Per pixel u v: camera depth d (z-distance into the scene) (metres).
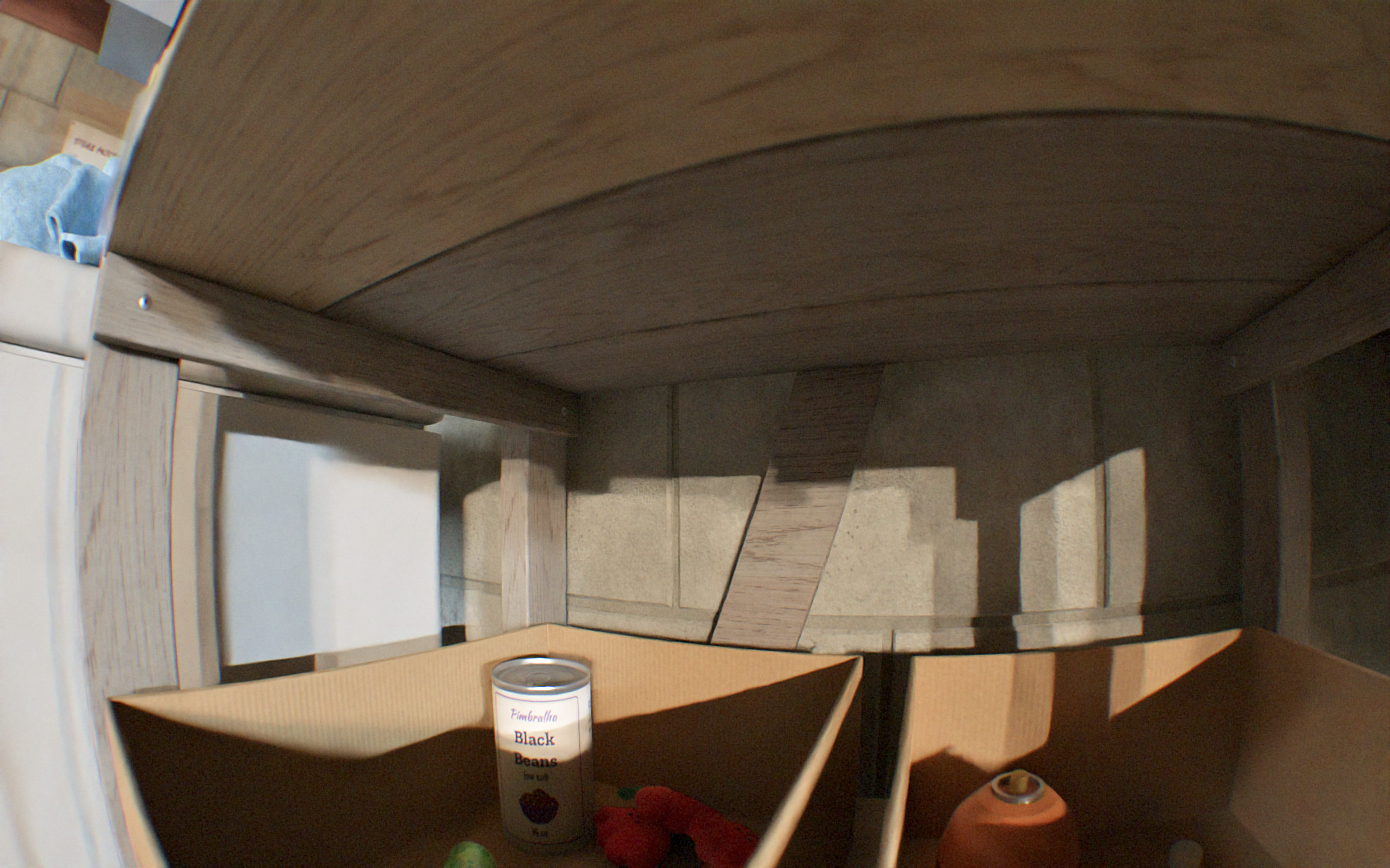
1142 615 0.351
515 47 0.120
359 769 0.276
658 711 0.422
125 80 0.868
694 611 0.526
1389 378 0.223
